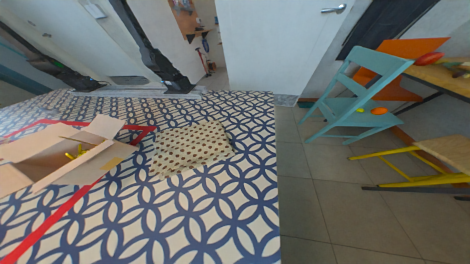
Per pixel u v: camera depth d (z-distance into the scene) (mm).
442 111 835
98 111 536
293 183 830
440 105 847
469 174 454
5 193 190
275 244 186
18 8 1045
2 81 1391
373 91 485
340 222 660
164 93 544
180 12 1697
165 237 201
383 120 685
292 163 943
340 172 866
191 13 1887
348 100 861
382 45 833
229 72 1257
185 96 561
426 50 817
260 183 257
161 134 383
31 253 197
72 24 1117
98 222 223
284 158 980
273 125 392
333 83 755
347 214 684
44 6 1011
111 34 1088
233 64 1161
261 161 296
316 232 636
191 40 1927
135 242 199
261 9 760
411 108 958
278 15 768
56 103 628
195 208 230
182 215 223
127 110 526
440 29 823
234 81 1355
